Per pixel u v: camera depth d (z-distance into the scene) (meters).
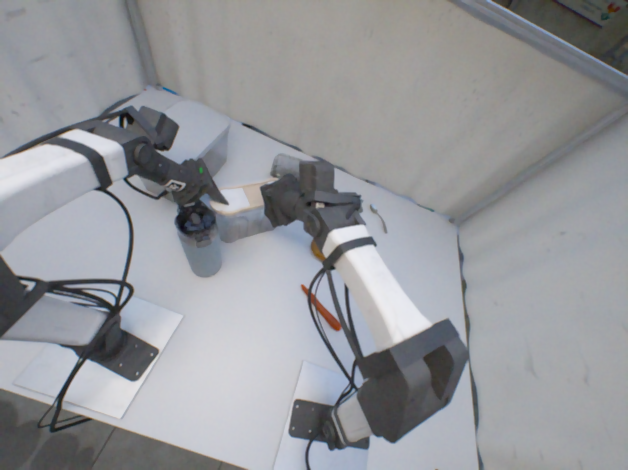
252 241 0.747
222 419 0.510
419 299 0.820
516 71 0.639
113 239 0.631
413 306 0.280
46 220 0.608
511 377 0.632
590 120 0.678
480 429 0.648
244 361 0.577
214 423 0.503
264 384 0.565
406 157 0.931
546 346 0.584
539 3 4.161
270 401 0.551
